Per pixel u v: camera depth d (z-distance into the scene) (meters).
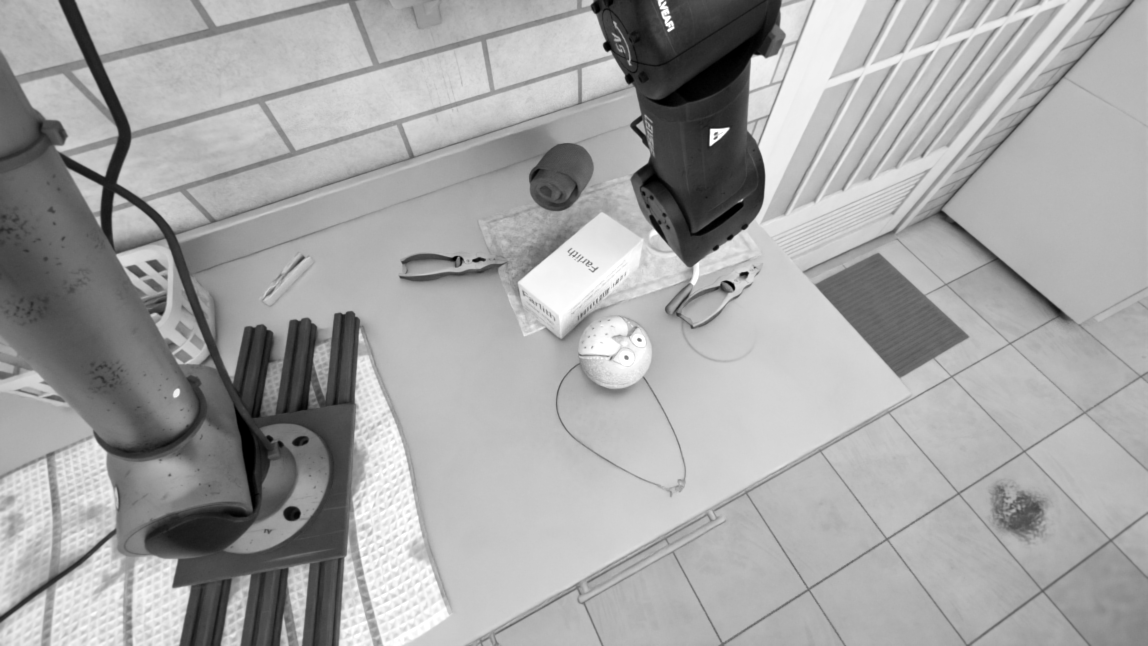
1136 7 1.096
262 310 0.527
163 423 0.253
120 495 0.272
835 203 1.269
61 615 0.381
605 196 0.601
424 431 0.455
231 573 0.370
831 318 0.512
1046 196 1.395
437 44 0.489
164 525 0.272
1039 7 0.962
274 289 0.534
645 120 0.285
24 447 0.452
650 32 0.205
